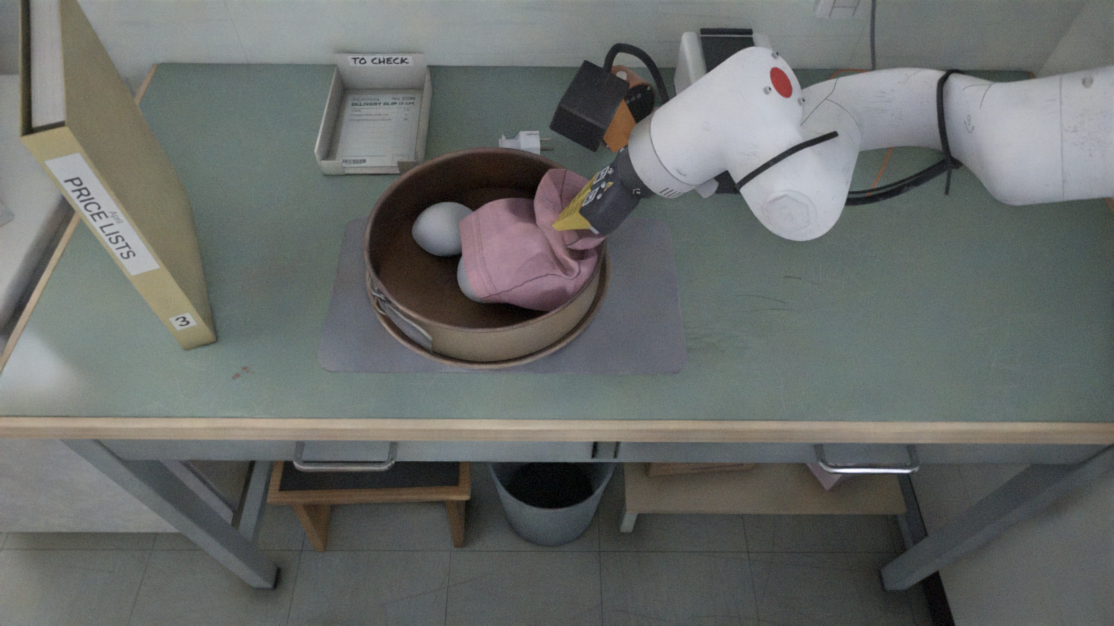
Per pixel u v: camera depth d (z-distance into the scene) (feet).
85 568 4.647
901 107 1.870
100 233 2.035
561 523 4.259
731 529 4.837
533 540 4.675
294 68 3.504
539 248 2.438
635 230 2.893
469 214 2.688
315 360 2.543
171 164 2.843
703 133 1.817
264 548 4.733
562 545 4.764
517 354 2.511
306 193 3.016
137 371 2.510
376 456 2.848
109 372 2.506
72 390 2.464
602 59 3.549
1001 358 2.576
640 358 2.542
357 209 2.966
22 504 4.199
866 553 4.753
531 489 4.969
